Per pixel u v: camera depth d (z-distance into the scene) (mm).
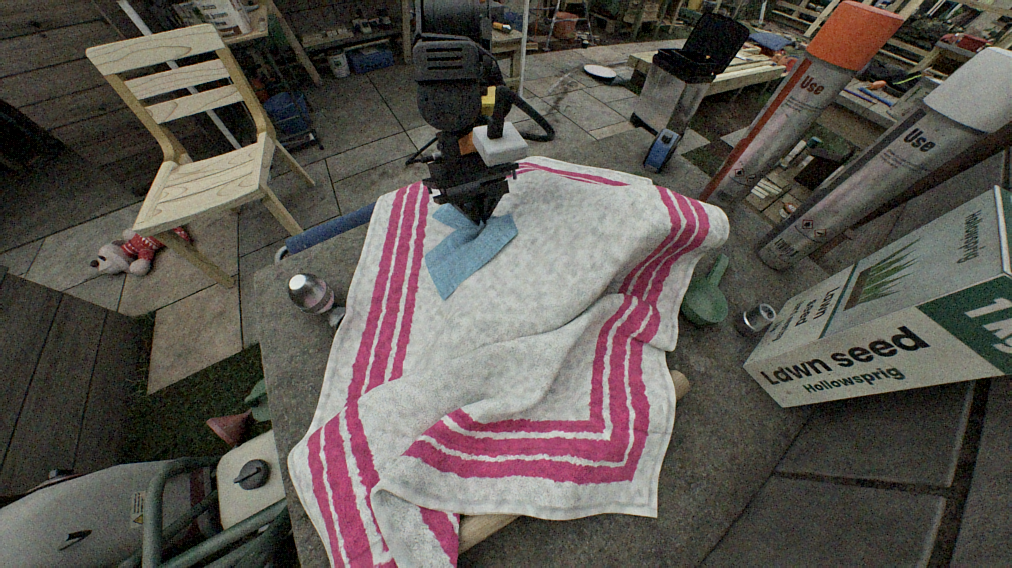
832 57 242
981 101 175
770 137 326
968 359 142
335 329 296
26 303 672
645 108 1887
